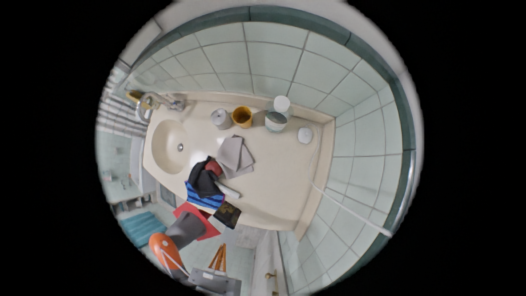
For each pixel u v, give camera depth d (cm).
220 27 9.9
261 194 39.6
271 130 38.5
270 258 43.8
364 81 12.2
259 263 55.5
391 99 7.3
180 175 41.6
